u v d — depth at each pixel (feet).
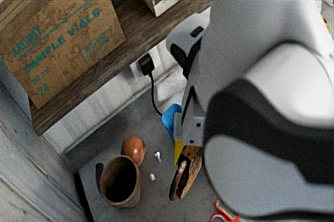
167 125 2.764
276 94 0.675
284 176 0.596
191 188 2.629
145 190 2.731
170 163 2.797
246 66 0.971
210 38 1.046
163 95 3.058
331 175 0.498
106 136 2.957
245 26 0.860
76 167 2.983
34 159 2.121
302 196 0.578
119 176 2.699
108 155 3.009
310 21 0.761
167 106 3.105
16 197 1.579
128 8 1.905
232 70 1.015
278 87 0.692
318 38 0.764
